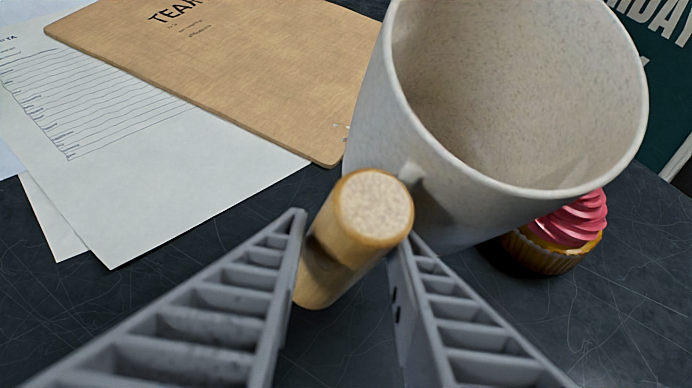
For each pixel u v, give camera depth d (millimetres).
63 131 354
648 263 359
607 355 302
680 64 1230
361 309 298
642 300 335
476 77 231
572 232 307
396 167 166
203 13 481
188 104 394
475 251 342
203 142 369
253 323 92
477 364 93
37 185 321
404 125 147
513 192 142
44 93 377
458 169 142
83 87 389
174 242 309
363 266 144
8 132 346
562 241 310
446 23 202
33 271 280
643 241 374
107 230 305
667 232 385
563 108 202
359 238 129
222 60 434
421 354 100
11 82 380
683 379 298
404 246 142
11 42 414
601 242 366
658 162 1335
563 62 195
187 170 348
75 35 427
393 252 148
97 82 395
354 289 307
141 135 363
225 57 437
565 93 200
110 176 334
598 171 163
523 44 203
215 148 367
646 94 161
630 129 161
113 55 415
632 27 1285
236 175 353
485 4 192
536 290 327
